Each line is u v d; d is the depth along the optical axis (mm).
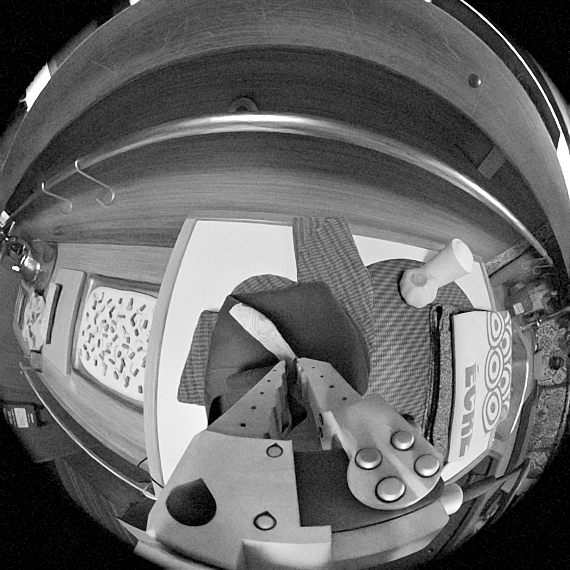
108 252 301
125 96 65
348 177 180
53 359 137
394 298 206
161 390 135
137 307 256
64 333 179
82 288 247
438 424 113
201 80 81
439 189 165
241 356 134
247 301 168
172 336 163
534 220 122
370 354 171
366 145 103
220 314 147
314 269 204
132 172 157
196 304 182
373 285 197
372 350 173
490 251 250
